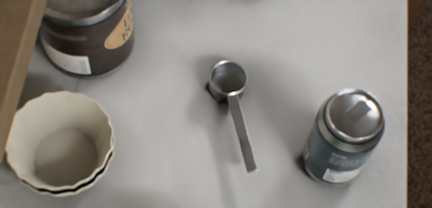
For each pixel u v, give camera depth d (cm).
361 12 87.6
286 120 80.6
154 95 81.4
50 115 75.2
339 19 87.0
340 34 86.0
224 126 80.0
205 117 80.4
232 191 76.5
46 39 77.1
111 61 80.2
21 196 75.5
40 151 75.8
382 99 82.2
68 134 76.8
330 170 72.3
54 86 81.5
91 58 78.0
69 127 76.9
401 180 77.7
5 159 77.3
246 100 81.5
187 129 79.6
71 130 77.0
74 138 76.6
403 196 76.9
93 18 71.1
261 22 86.4
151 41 84.7
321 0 88.2
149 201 75.7
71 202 75.3
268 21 86.5
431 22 193.7
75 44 75.2
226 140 79.2
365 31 86.3
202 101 81.3
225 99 80.0
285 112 81.0
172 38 85.0
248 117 80.6
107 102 80.8
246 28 86.0
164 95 81.5
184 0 87.5
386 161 78.7
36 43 84.0
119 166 77.4
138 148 78.4
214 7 87.2
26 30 33.1
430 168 174.2
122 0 73.6
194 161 77.9
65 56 78.0
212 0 87.6
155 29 85.5
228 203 75.9
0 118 31.0
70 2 71.6
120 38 78.0
